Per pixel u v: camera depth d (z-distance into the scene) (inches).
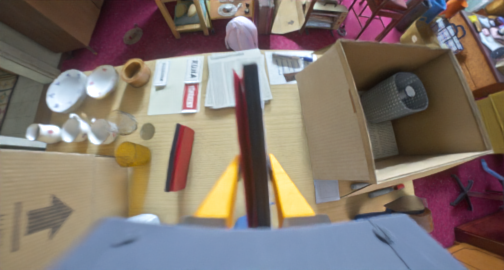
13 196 6.56
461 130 11.85
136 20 58.66
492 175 50.34
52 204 8.61
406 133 18.21
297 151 19.15
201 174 18.10
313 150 13.87
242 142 6.09
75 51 54.44
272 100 20.41
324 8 49.20
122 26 57.80
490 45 42.19
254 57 21.24
